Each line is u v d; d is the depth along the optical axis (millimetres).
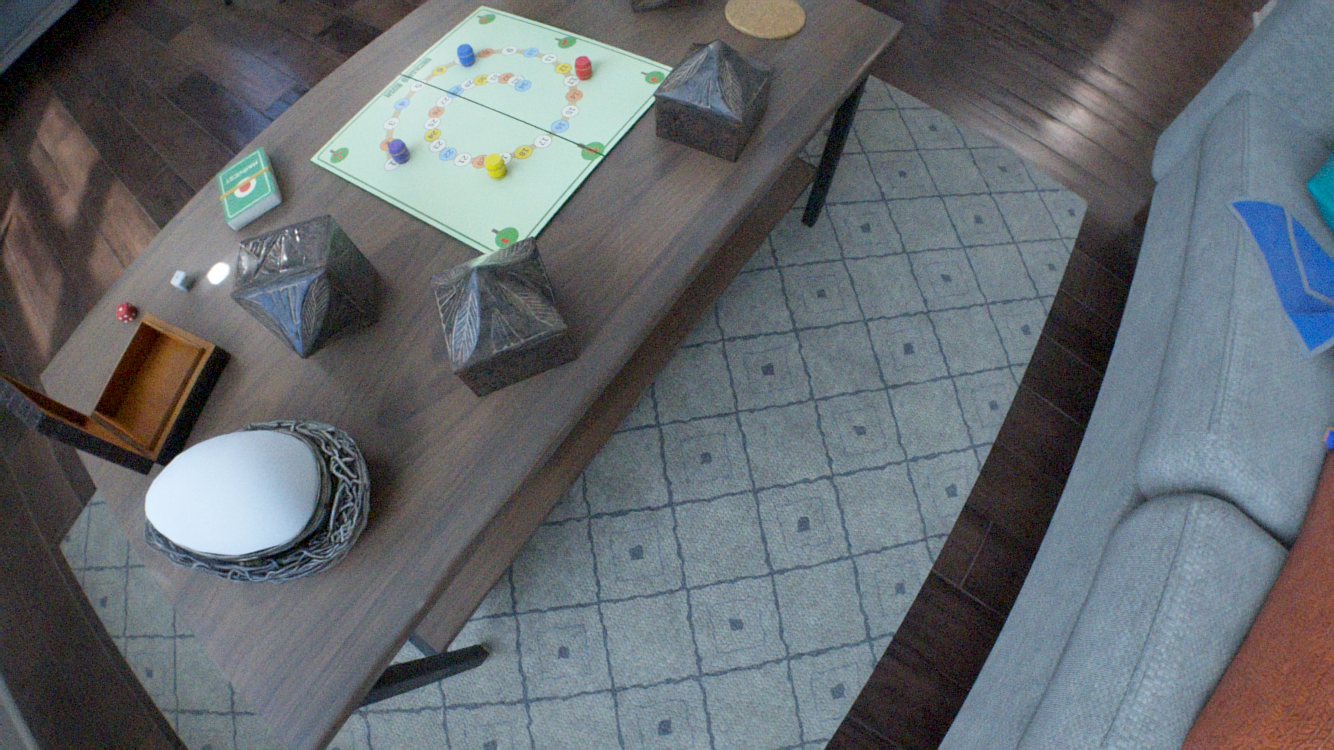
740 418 886
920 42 1253
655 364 754
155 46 1305
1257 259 514
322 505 346
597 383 447
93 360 445
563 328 400
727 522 827
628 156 530
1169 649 368
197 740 669
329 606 376
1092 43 1315
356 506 362
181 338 422
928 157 1097
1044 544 671
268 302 378
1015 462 870
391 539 397
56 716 653
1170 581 393
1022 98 1195
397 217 503
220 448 310
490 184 512
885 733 721
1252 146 598
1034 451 877
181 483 295
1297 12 541
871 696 741
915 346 936
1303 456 422
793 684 744
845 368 919
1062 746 385
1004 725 508
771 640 766
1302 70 582
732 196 513
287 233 392
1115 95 1231
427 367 447
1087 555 564
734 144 505
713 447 868
